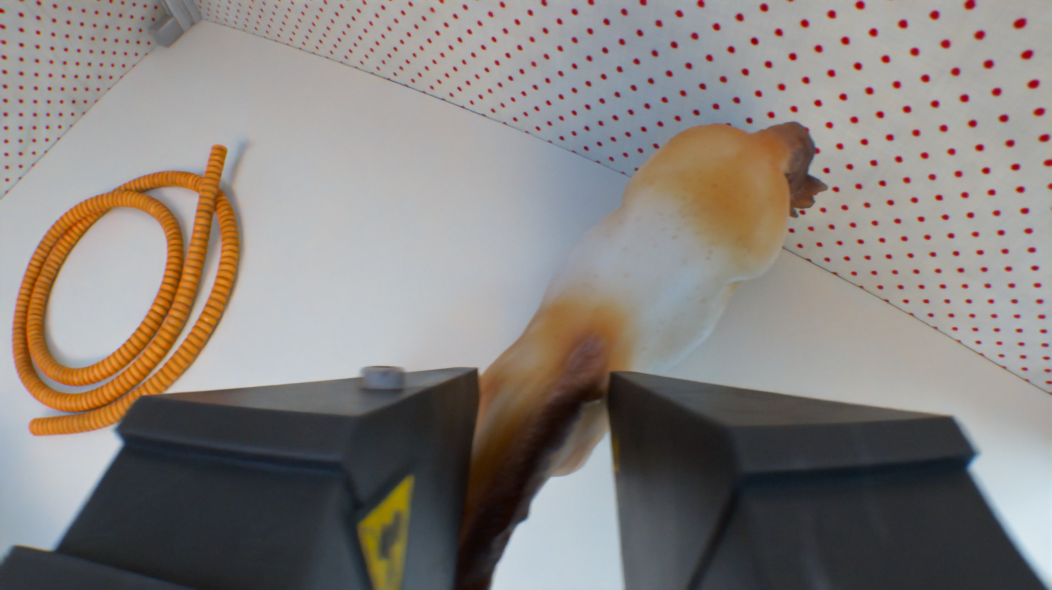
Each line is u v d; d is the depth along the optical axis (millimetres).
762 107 283
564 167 408
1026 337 276
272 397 56
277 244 395
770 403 62
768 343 332
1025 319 267
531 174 407
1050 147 190
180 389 344
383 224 395
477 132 431
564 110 381
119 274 396
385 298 366
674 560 60
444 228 390
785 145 163
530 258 373
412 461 66
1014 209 224
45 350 357
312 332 358
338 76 481
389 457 57
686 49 281
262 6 478
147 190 437
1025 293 255
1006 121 196
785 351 329
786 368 324
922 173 248
